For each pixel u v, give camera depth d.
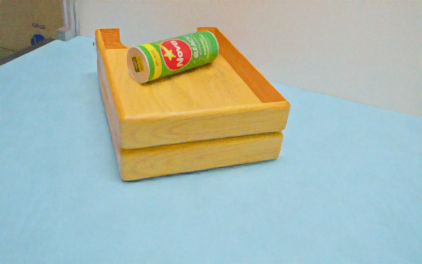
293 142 0.748
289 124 0.802
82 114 0.749
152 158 0.590
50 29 1.286
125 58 0.810
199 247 0.515
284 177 0.656
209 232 0.539
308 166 0.689
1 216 0.522
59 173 0.605
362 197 0.635
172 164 0.609
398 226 0.588
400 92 0.877
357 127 0.822
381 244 0.554
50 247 0.490
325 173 0.678
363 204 0.621
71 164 0.625
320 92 0.936
